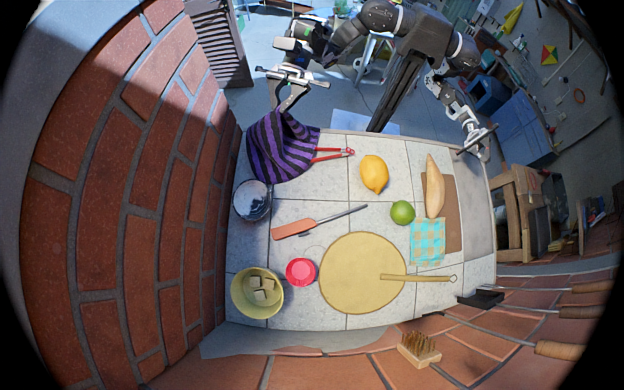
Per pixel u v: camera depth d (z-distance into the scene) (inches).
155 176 7.47
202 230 12.64
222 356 8.47
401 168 19.48
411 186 18.84
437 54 13.93
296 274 15.87
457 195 18.45
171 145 8.67
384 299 14.69
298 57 12.17
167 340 5.87
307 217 16.97
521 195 20.97
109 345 2.12
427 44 13.38
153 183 7.33
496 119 60.65
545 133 29.65
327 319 14.51
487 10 41.34
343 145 20.15
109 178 4.39
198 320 9.93
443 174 19.27
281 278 15.76
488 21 48.37
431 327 11.93
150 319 5.29
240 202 17.03
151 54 5.28
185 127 9.87
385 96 25.21
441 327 11.25
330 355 10.43
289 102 13.77
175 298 7.90
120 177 5.03
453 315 12.74
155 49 5.41
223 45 47.67
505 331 5.46
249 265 16.02
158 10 4.32
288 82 14.20
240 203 17.00
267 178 17.88
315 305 14.98
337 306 14.73
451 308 14.60
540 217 17.93
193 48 8.72
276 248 16.64
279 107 14.07
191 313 9.23
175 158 9.14
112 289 3.72
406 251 16.62
